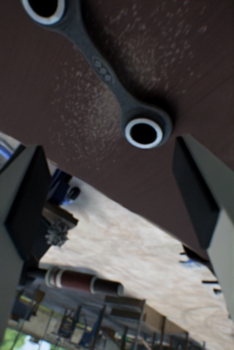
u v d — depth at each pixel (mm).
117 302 4205
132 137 197
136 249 2530
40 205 69
